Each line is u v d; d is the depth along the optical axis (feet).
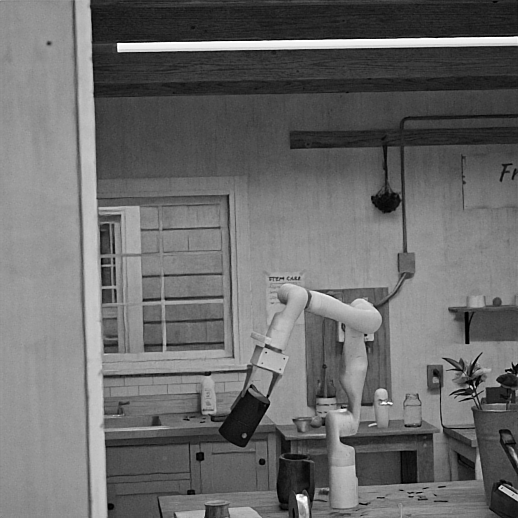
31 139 5.688
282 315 14.660
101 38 16.934
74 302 5.710
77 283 5.711
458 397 25.428
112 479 22.783
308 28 17.211
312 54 21.691
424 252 25.349
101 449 5.946
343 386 15.710
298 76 21.668
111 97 24.720
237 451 23.005
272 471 23.069
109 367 24.734
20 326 5.686
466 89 24.052
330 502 15.965
